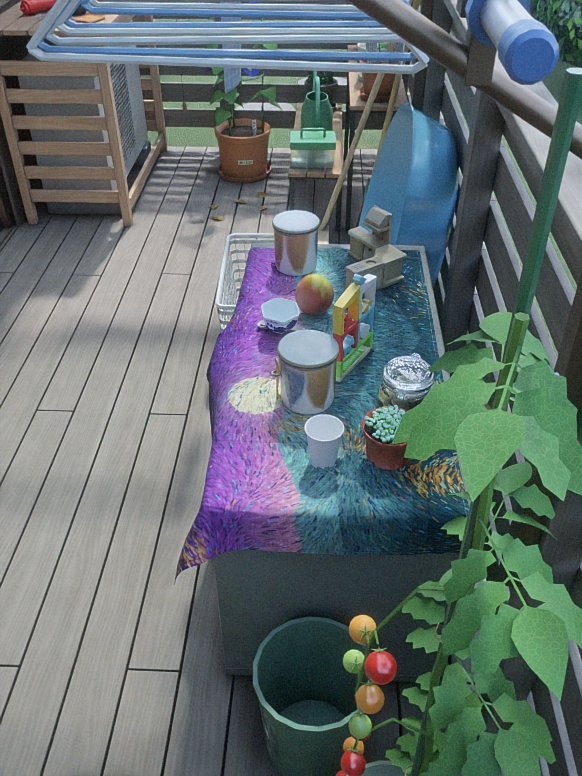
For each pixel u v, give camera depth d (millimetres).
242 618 1473
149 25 928
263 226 3301
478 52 675
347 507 1265
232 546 1298
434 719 695
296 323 1704
